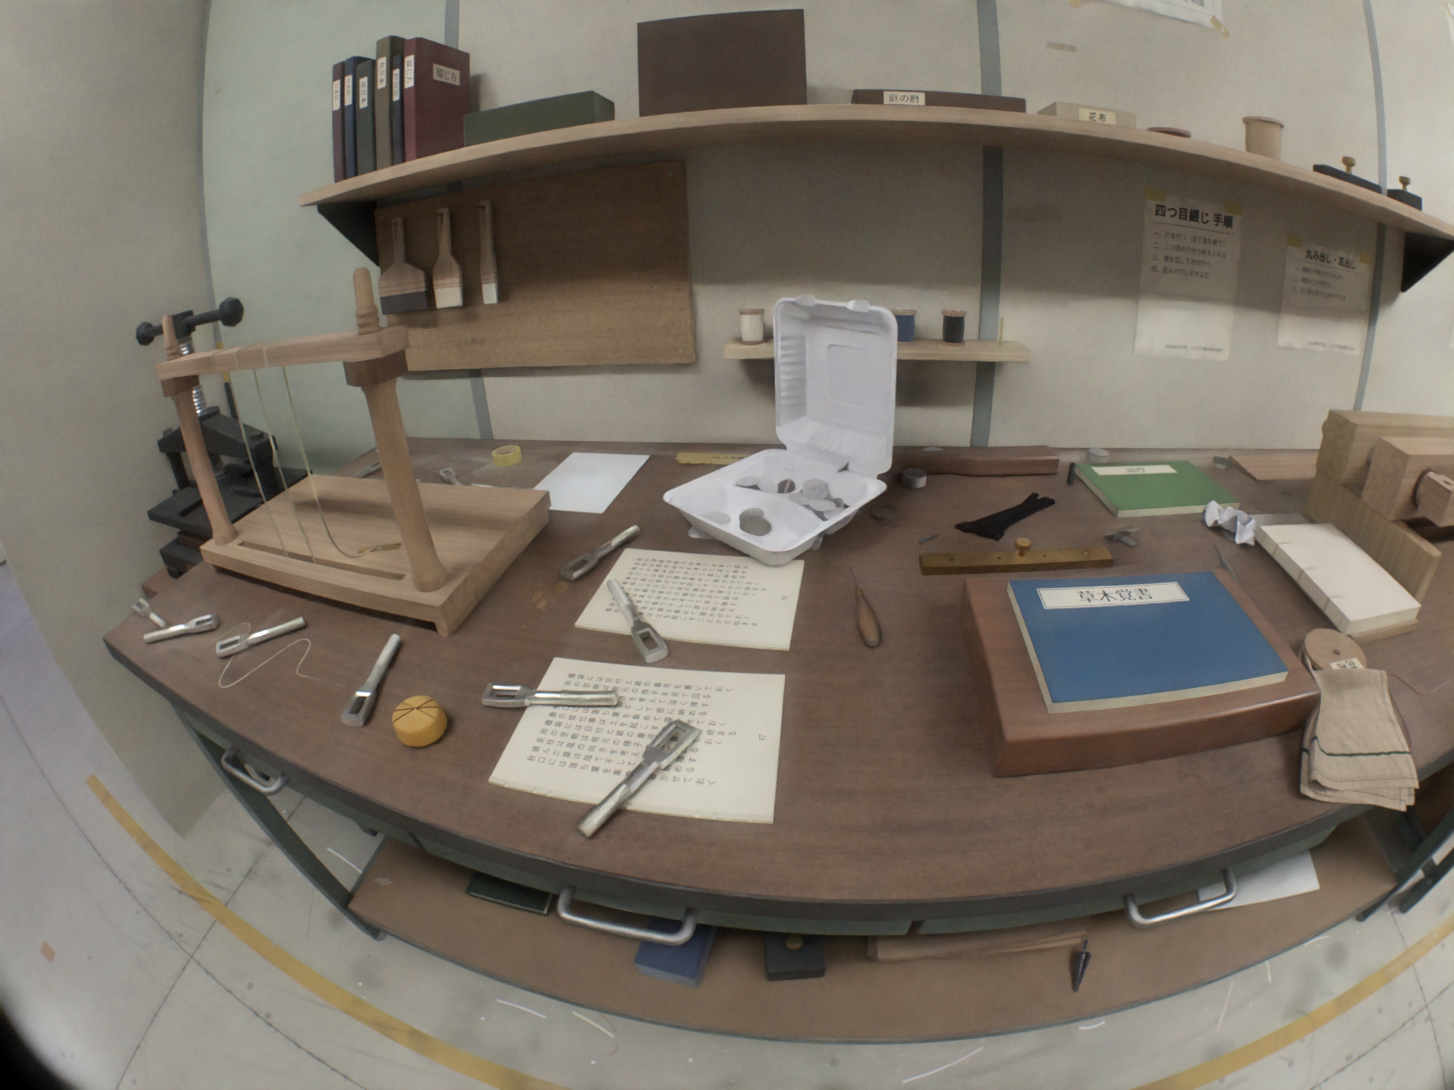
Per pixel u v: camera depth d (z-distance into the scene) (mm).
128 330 786
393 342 439
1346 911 437
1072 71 717
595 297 916
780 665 489
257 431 814
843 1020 575
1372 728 275
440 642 503
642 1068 569
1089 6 671
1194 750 329
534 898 750
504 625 536
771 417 973
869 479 730
